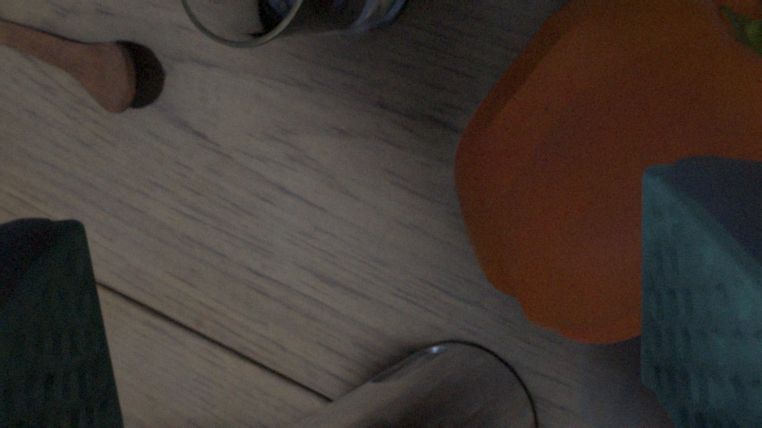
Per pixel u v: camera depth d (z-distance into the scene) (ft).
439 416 0.890
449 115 1.029
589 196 0.726
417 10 1.028
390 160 1.064
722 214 0.306
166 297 1.219
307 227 1.120
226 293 1.180
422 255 1.063
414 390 0.913
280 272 1.143
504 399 0.983
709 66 0.695
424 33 1.028
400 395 0.897
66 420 0.315
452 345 1.040
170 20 1.162
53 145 1.264
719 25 0.730
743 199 0.310
